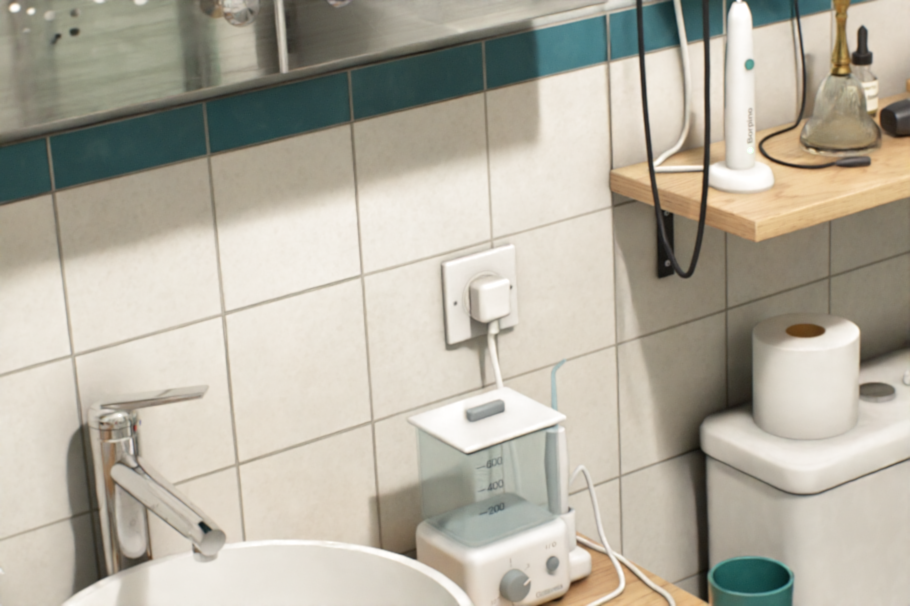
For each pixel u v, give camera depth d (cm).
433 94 211.4
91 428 195.3
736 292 241.0
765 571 199.8
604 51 221.8
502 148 217.9
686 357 239.3
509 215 220.5
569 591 216.9
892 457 234.1
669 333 237.0
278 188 204.4
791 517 230.9
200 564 199.8
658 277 233.5
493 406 209.1
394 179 211.5
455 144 214.5
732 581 200.3
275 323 208.0
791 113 238.8
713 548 243.0
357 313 213.1
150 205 197.2
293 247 207.0
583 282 228.3
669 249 218.2
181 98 197.1
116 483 195.5
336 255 210.0
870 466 232.4
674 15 225.8
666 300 235.5
